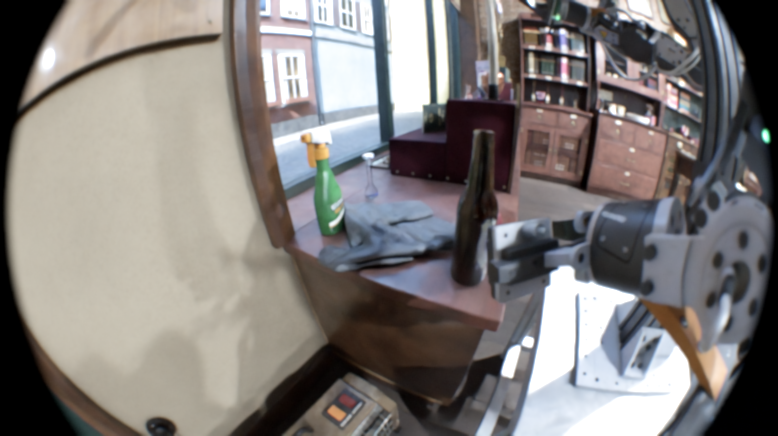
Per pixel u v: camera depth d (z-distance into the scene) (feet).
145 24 0.404
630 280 0.236
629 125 4.368
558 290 1.282
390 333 1.469
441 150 2.276
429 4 4.320
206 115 0.945
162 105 0.703
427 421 1.717
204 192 1.036
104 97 0.391
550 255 0.371
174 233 0.897
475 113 1.946
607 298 1.065
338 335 1.965
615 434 0.342
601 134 5.087
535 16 5.054
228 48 0.914
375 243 1.337
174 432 0.609
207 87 0.897
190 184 0.952
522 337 1.915
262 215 1.409
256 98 1.143
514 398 1.761
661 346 0.517
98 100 0.364
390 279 1.224
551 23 1.013
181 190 0.909
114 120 0.484
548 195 6.100
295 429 1.007
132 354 0.571
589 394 0.614
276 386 1.644
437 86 5.379
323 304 1.787
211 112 0.966
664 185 4.171
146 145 0.682
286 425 1.617
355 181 2.595
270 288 1.558
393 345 1.535
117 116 0.493
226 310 1.225
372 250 1.290
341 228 1.691
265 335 1.535
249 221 1.340
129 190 0.637
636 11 2.686
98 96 0.356
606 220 0.309
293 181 2.410
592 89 5.430
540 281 0.413
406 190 2.278
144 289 0.724
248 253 1.361
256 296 1.447
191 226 0.988
